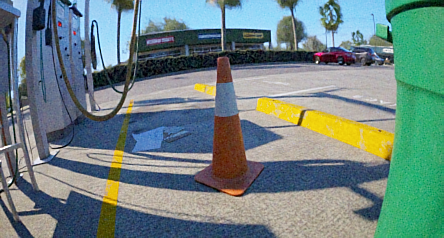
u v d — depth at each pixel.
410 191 0.234
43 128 1.119
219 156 0.834
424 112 0.198
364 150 0.925
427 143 0.191
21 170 0.895
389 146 0.773
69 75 1.884
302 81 4.070
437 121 0.163
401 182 0.276
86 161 1.112
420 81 0.199
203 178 0.874
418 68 0.200
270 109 1.802
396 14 0.244
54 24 1.017
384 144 0.805
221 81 0.794
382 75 5.890
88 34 2.821
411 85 0.230
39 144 1.066
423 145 0.202
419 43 0.184
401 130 0.287
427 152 0.190
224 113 0.804
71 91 1.226
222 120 0.810
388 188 0.344
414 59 0.208
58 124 1.597
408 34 0.213
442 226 0.131
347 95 2.413
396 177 0.301
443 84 0.139
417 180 0.215
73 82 2.092
